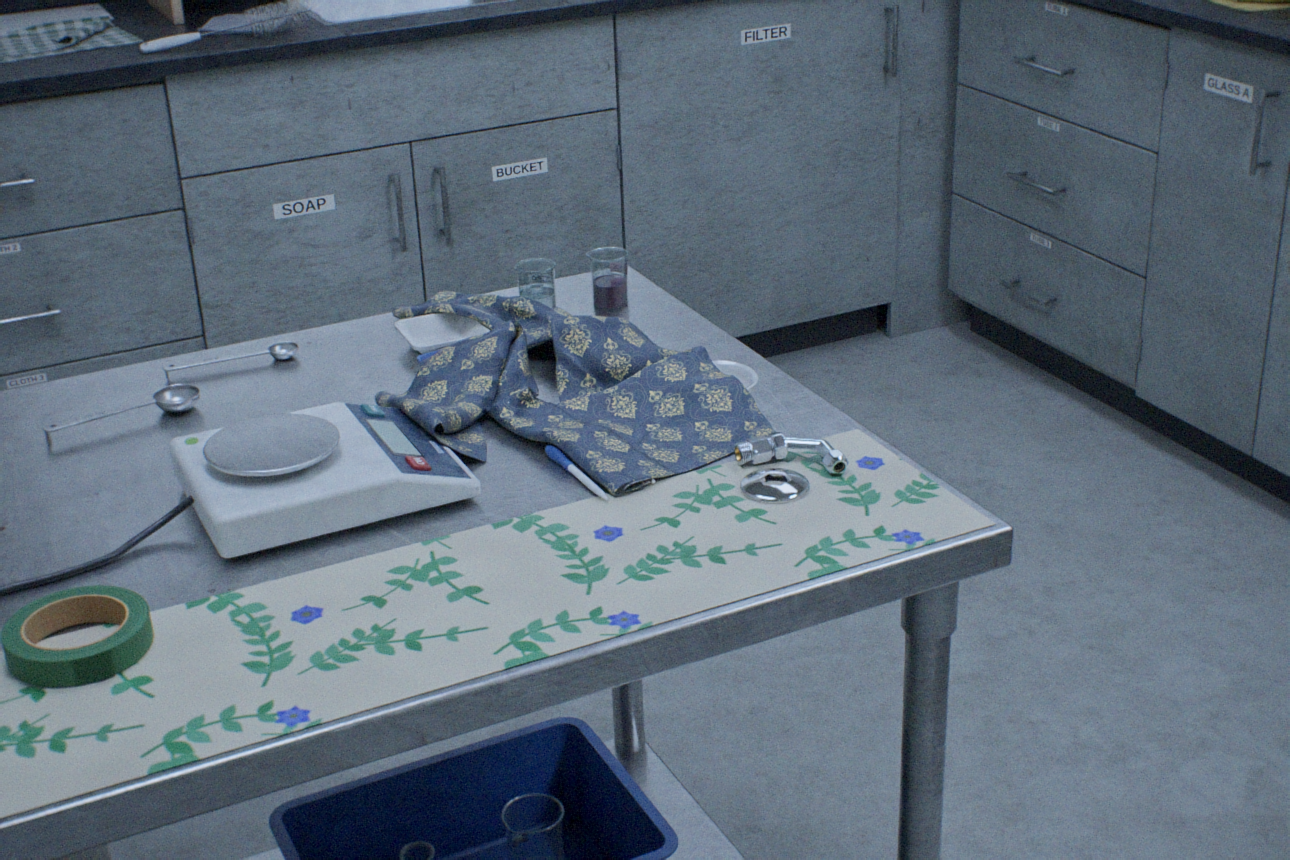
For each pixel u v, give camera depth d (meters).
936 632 1.498
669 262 3.718
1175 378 3.401
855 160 3.838
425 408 1.601
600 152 3.543
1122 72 3.344
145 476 1.595
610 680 1.318
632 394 1.680
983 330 4.079
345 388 1.763
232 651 1.315
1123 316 3.502
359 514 1.472
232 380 1.791
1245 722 2.664
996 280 3.869
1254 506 3.291
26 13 3.454
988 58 3.716
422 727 1.255
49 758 1.198
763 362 1.788
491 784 2.089
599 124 3.518
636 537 1.456
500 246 3.520
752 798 2.534
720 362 1.736
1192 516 3.263
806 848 2.429
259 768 1.205
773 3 3.594
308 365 1.820
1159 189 3.323
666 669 1.340
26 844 1.145
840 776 2.575
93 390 1.779
